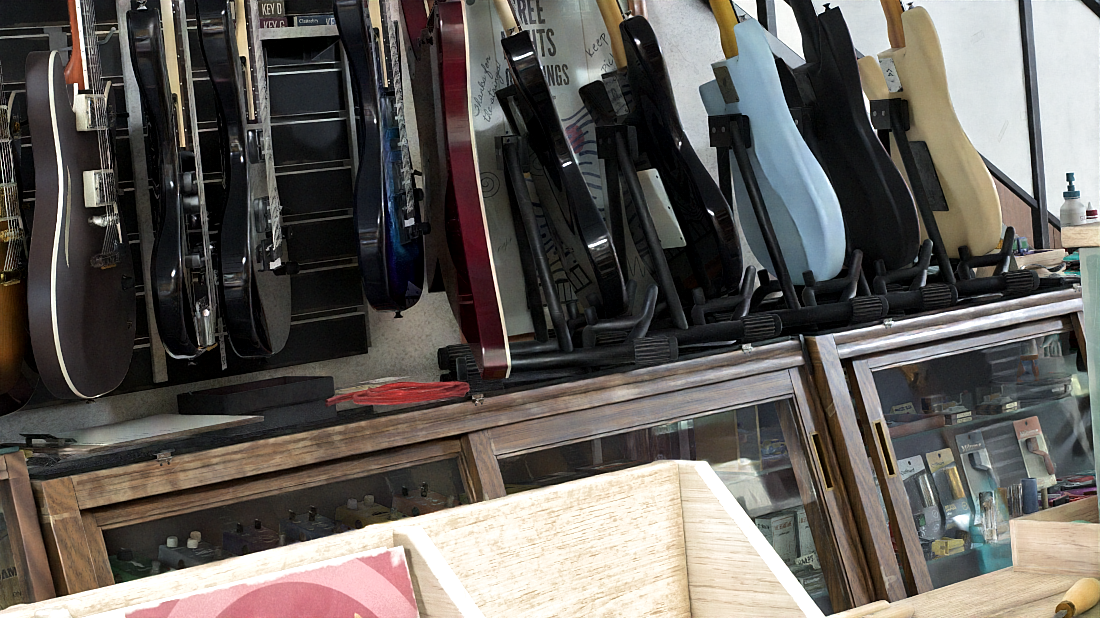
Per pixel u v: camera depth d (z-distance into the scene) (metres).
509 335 4.532
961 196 4.865
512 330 4.537
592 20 4.708
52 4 3.934
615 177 4.470
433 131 4.078
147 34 3.526
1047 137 6.025
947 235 4.967
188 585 1.569
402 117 3.996
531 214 4.207
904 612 2.427
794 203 4.589
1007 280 4.874
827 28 4.601
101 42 3.863
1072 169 6.091
